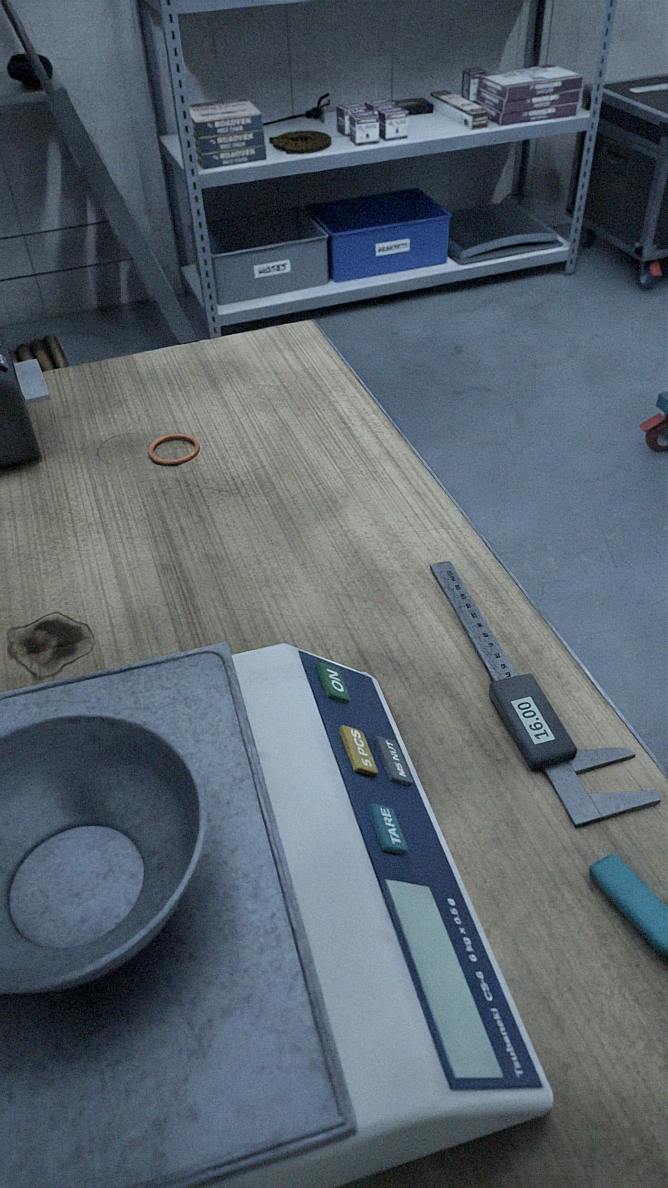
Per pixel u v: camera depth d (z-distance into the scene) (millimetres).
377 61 2903
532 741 503
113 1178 298
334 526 675
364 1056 335
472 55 2997
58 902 371
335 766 440
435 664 566
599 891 447
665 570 1985
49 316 3070
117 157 2817
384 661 569
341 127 2735
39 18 2508
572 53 3113
